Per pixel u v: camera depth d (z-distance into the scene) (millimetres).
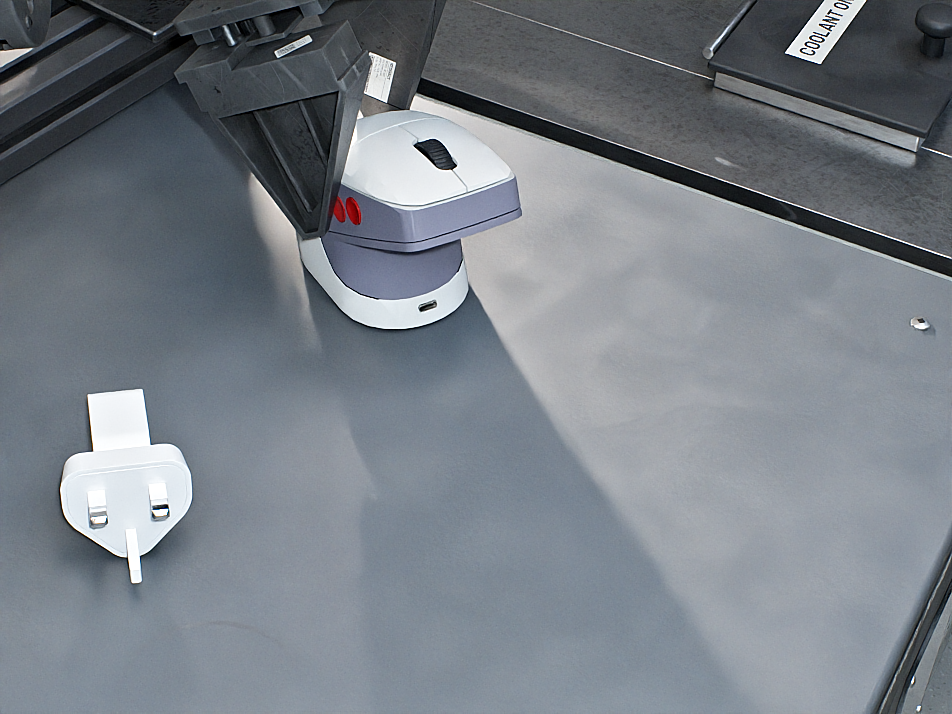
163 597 728
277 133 801
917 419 824
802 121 1125
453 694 702
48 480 770
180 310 850
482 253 891
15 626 714
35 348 826
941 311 878
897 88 1122
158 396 809
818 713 705
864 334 863
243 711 691
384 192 784
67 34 935
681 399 825
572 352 844
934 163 1101
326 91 752
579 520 769
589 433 807
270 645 714
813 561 760
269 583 736
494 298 868
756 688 712
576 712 699
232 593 731
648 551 759
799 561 760
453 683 706
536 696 703
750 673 717
